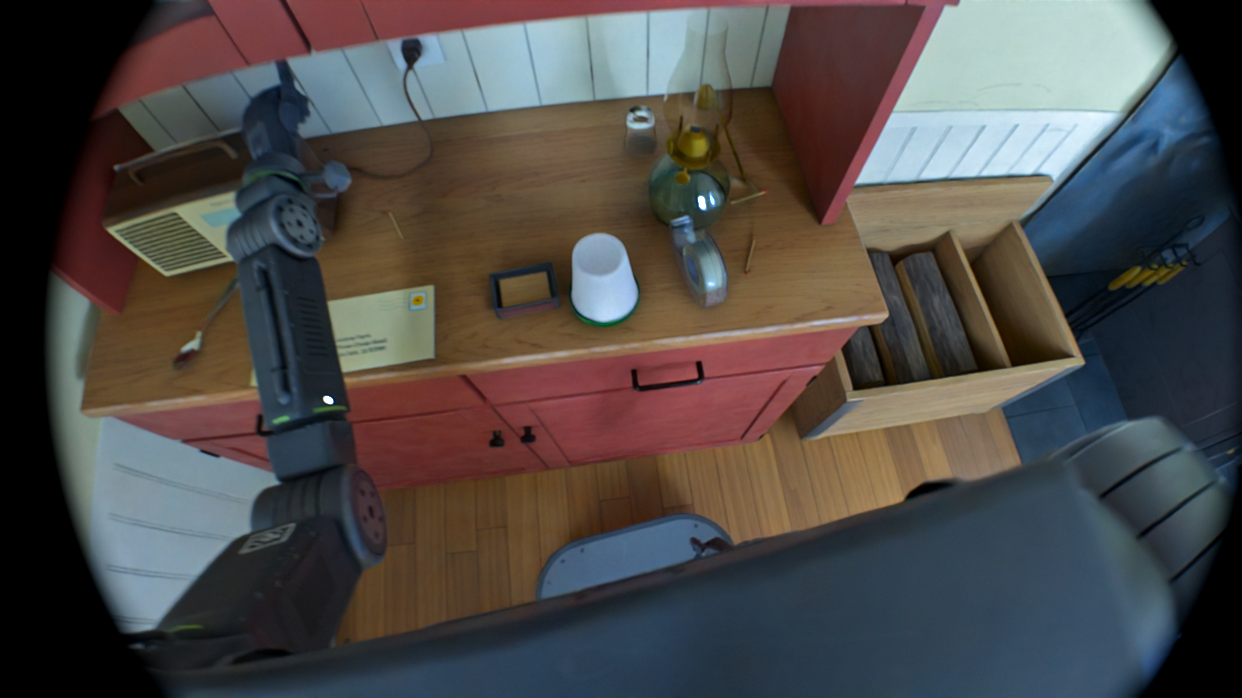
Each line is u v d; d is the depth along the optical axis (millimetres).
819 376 1245
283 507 395
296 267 482
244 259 467
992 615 112
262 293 447
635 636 111
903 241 1338
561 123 799
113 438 703
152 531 761
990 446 1468
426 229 716
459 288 678
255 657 171
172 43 325
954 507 123
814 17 642
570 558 1109
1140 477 167
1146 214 1361
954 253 1302
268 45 352
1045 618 112
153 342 641
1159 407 1224
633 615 113
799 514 1390
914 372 1185
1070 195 1230
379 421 813
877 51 514
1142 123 986
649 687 107
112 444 699
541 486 1412
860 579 116
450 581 1309
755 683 107
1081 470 180
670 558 1112
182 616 239
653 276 689
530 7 368
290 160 509
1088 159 1148
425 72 724
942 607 113
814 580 116
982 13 764
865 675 108
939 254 1367
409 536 1352
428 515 1375
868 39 527
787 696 106
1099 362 1567
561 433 1051
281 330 449
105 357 630
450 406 790
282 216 471
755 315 667
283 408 441
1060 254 1536
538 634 111
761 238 716
